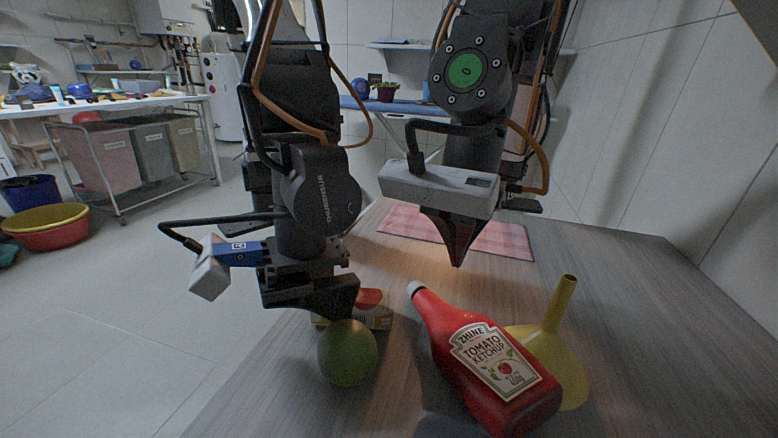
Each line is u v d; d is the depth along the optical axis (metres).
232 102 4.025
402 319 0.398
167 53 4.195
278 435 0.268
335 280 0.319
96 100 1.852
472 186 0.205
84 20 3.390
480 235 0.607
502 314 0.414
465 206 0.213
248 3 0.285
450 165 0.290
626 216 0.809
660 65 0.779
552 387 0.259
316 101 0.263
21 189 1.883
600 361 0.353
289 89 0.252
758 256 0.444
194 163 2.606
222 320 1.374
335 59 2.058
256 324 1.361
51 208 1.945
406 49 1.799
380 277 0.475
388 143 2.196
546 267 0.520
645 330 0.399
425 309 0.378
